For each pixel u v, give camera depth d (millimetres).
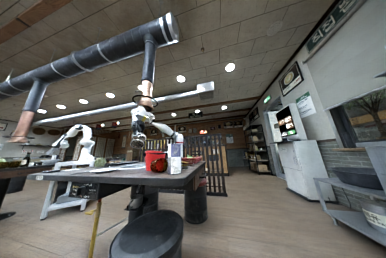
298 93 1876
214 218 1167
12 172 1216
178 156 499
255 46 1711
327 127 1445
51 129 5557
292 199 1528
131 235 442
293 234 906
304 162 1554
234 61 1982
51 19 1275
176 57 1850
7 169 1189
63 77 1748
